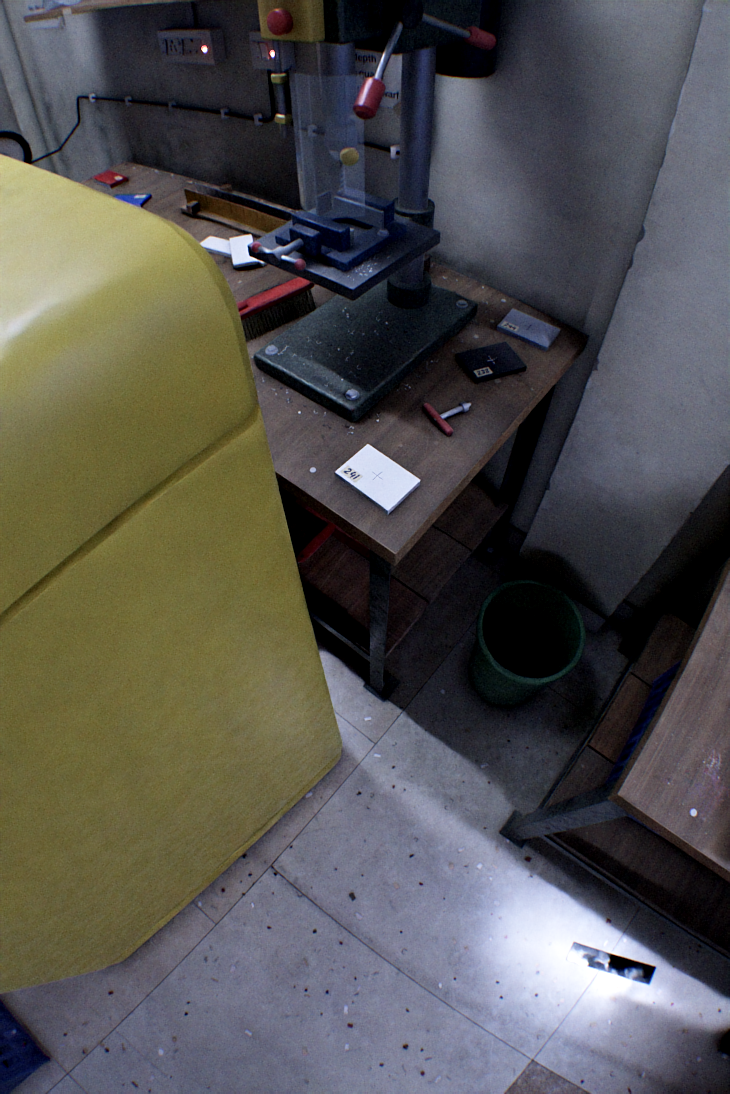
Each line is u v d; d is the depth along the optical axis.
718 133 0.543
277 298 0.970
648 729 0.662
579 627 1.247
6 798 0.423
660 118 0.634
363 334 0.951
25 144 1.304
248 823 1.108
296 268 0.676
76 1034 1.015
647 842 1.058
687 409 0.891
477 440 0.869
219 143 1.243
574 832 1.082
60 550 0.328
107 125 1.440
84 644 0.397
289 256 0.740
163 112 1.263
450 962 1.137
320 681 0.874
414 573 1.399
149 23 1.030
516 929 1.170
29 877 0.534
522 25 0.645
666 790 0.600
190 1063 1.001
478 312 1.032
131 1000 1.076
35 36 1.272
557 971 1.109
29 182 0.369
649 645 1.288
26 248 0.302
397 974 1.126
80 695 0.428
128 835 0.676
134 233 0.297
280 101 0.581
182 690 0.556
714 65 0.478
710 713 0.644
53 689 0.397
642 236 0.732
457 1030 1.049
